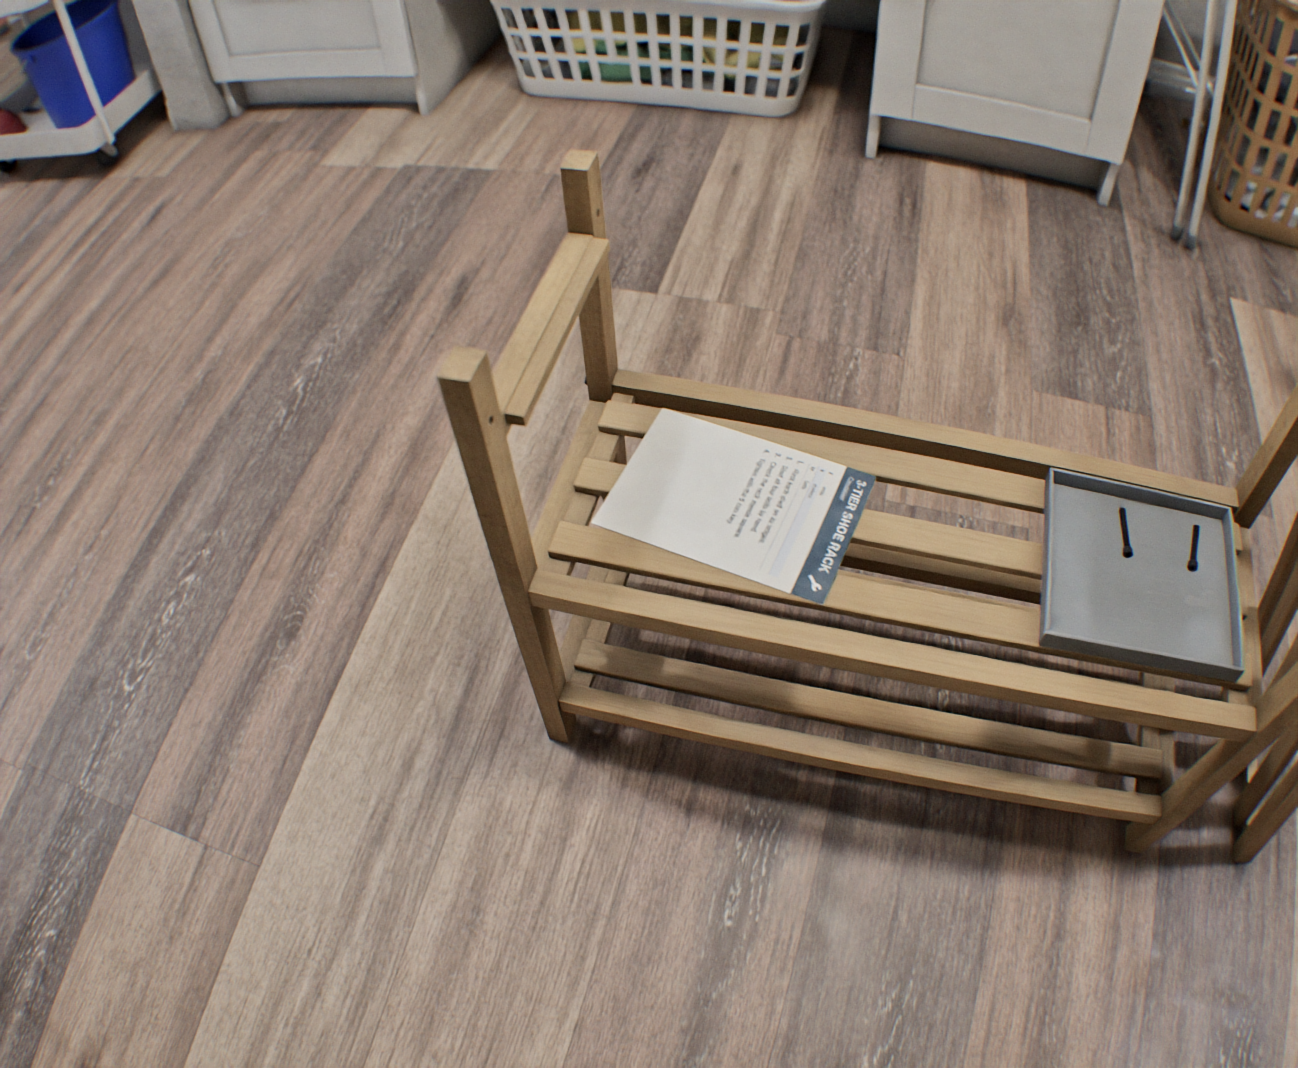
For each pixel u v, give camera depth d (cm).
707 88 169.0
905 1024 82.7
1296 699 61.1
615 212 154.5
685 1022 84.4
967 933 87.5
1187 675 70.1
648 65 167.4
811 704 92.5
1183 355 132.0
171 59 170.3
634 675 95.2
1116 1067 77.5
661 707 93.1
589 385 90.7
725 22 153.5
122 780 100.1
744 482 82.8
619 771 99.9
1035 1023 81.4
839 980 85.9
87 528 121.9
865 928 88.7
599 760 100.7
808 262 145.1
